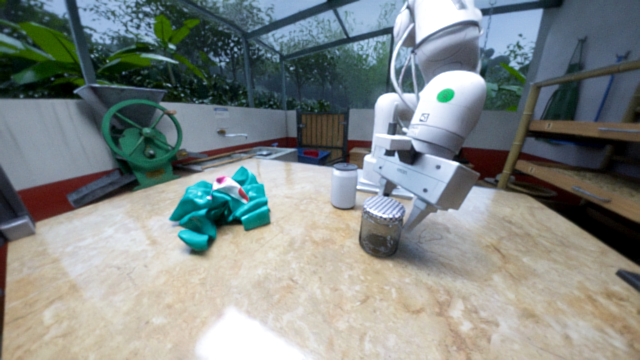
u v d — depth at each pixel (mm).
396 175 253
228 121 1971
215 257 259
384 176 277
